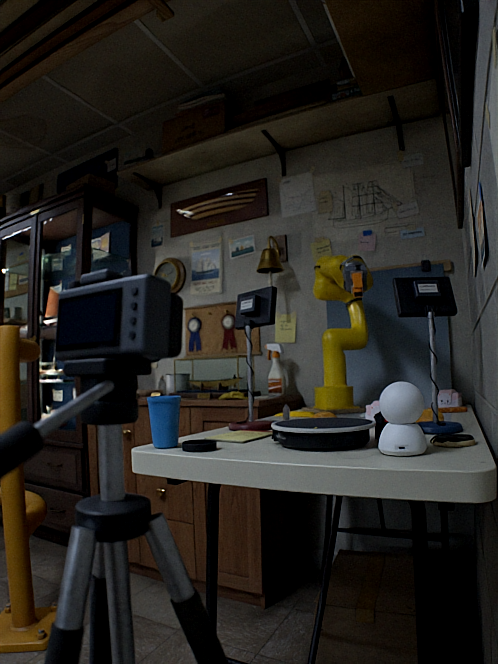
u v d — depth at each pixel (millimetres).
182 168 2132
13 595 1287
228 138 1854
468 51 485
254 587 1495
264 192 2014
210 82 2024
